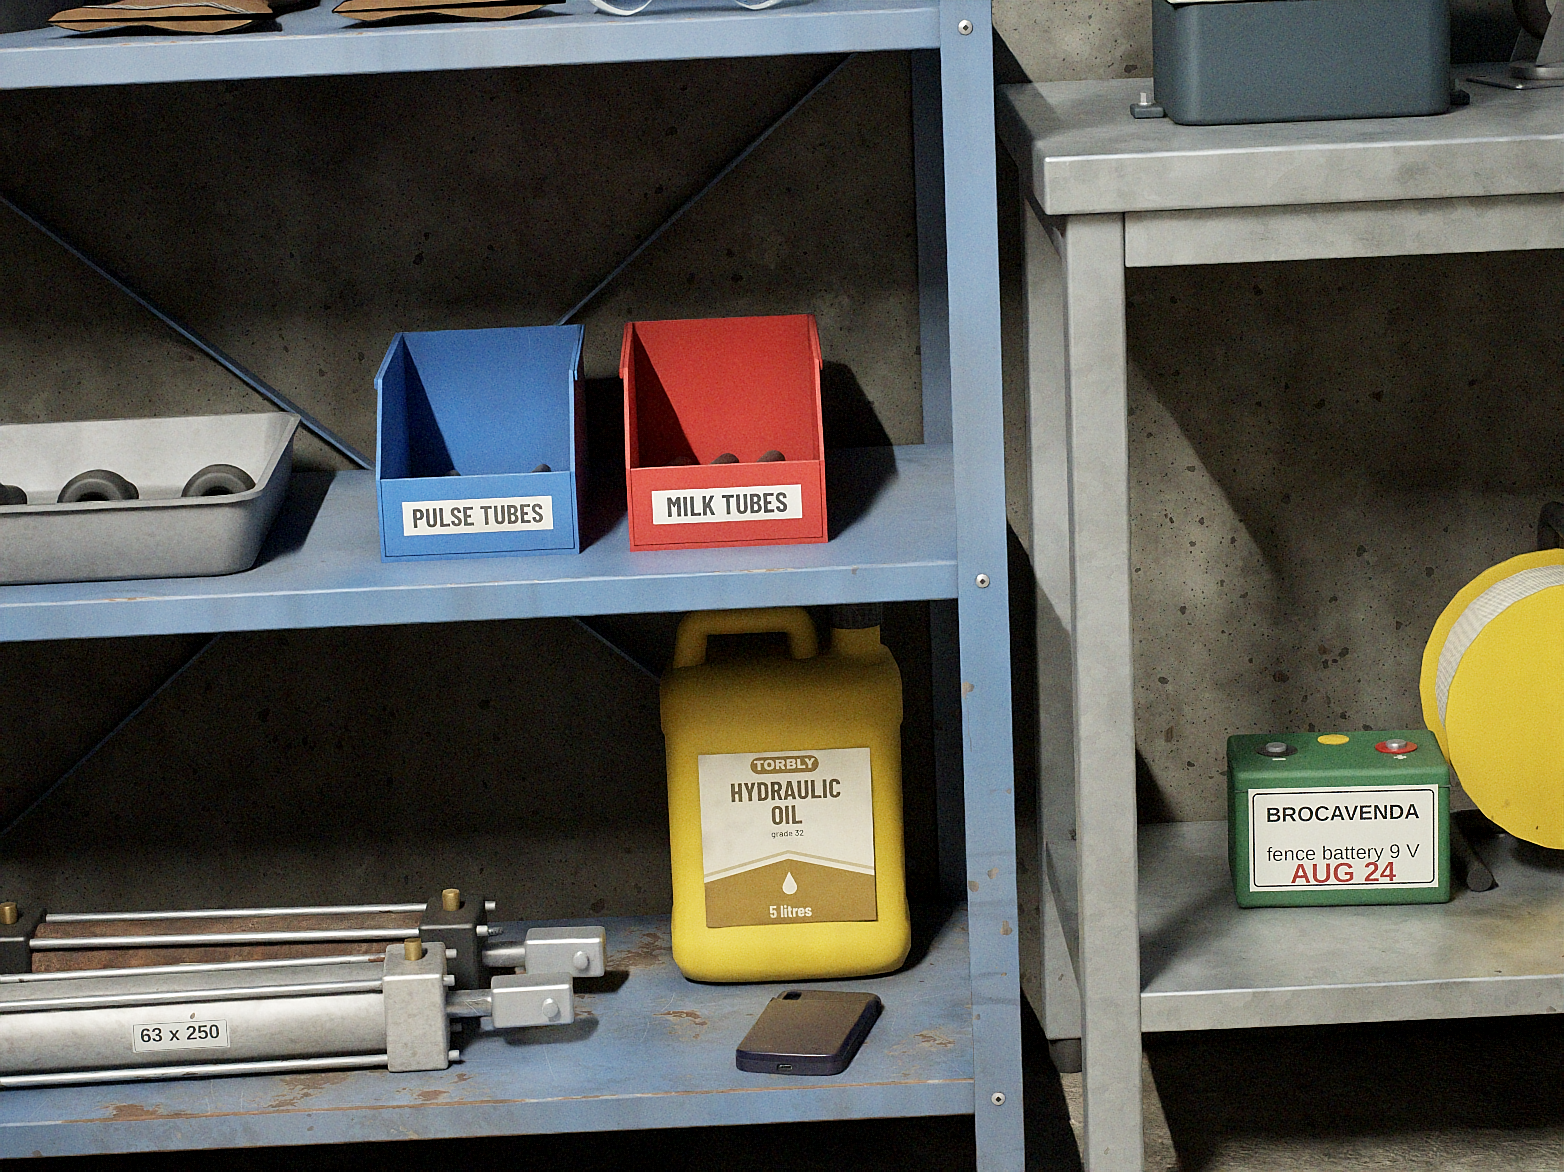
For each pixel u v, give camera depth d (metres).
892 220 3.036
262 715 3.121
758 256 3.041
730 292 3.047
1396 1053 3.161
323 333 3.049
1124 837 2.710
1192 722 3.136
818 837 2.935
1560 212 2.613
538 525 2.733
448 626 3.106
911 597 2.676
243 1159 3.043
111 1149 2.761
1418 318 3.061
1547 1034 3.189
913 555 2.692
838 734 2.915
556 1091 2.771
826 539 2.740
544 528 2.734
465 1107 2.758
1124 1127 2.761
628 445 2.737
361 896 3.158
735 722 2.911
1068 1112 3.066
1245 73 2.690
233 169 3.017
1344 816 2.888
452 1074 2.813
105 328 3.045
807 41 2.586
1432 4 2.682
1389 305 3.059
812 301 3.050
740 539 2.739
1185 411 3.076
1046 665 3.064
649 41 2.584
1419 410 3.079
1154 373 3.068
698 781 2.927
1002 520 2.661
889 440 3.077
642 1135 3.057
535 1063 2.827
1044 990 3.131
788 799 2.927
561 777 3.137
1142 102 2.766
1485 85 2.864
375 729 3.125
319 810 3.140
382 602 2.671
